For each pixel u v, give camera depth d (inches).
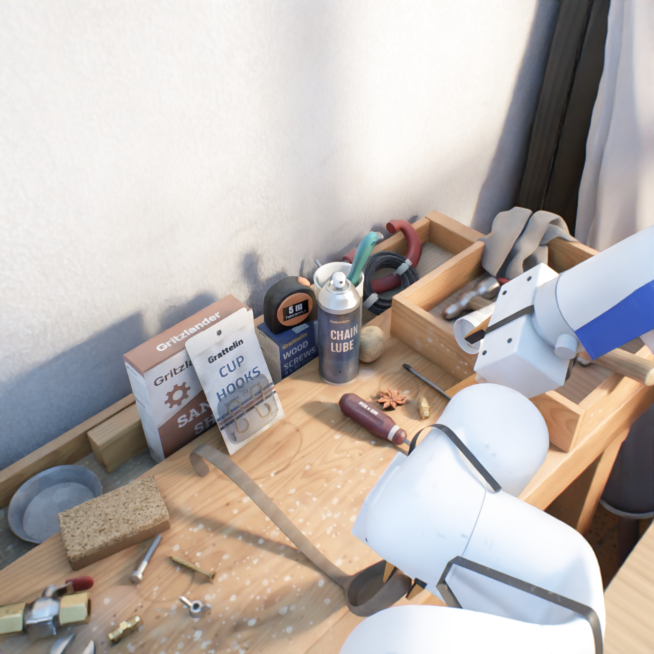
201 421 37.59
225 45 34.83
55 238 33.53
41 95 30.05
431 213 51.85
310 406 38.83
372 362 41.14
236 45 35.24
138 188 35.23
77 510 33.23
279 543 32.99
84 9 29.72
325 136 42.34
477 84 50.56
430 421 37.92
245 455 36.57
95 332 37.83
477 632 13.59
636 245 24.60
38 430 38.55
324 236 46.78
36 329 35.36
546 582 17.59
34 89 29.75
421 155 49.95
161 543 33.17
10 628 29.69
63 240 33.83
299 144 41.31
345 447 36.79
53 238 33.46
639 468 58.38
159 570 32.24
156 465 36.29
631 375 35.22
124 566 32.44
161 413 35.14
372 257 46.53
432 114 48.65
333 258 48.74
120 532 32.34
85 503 33.48
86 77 31.04
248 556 32.56
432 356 40.70
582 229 53.53
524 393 29.59
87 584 31.57
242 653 29.58
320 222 45.85
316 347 41.52
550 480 35.99
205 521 33.91
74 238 34.14
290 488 35.08
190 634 30.19
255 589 31.47
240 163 38.93
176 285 39.99
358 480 35.33
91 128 32.19
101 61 31.17
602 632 15.94
